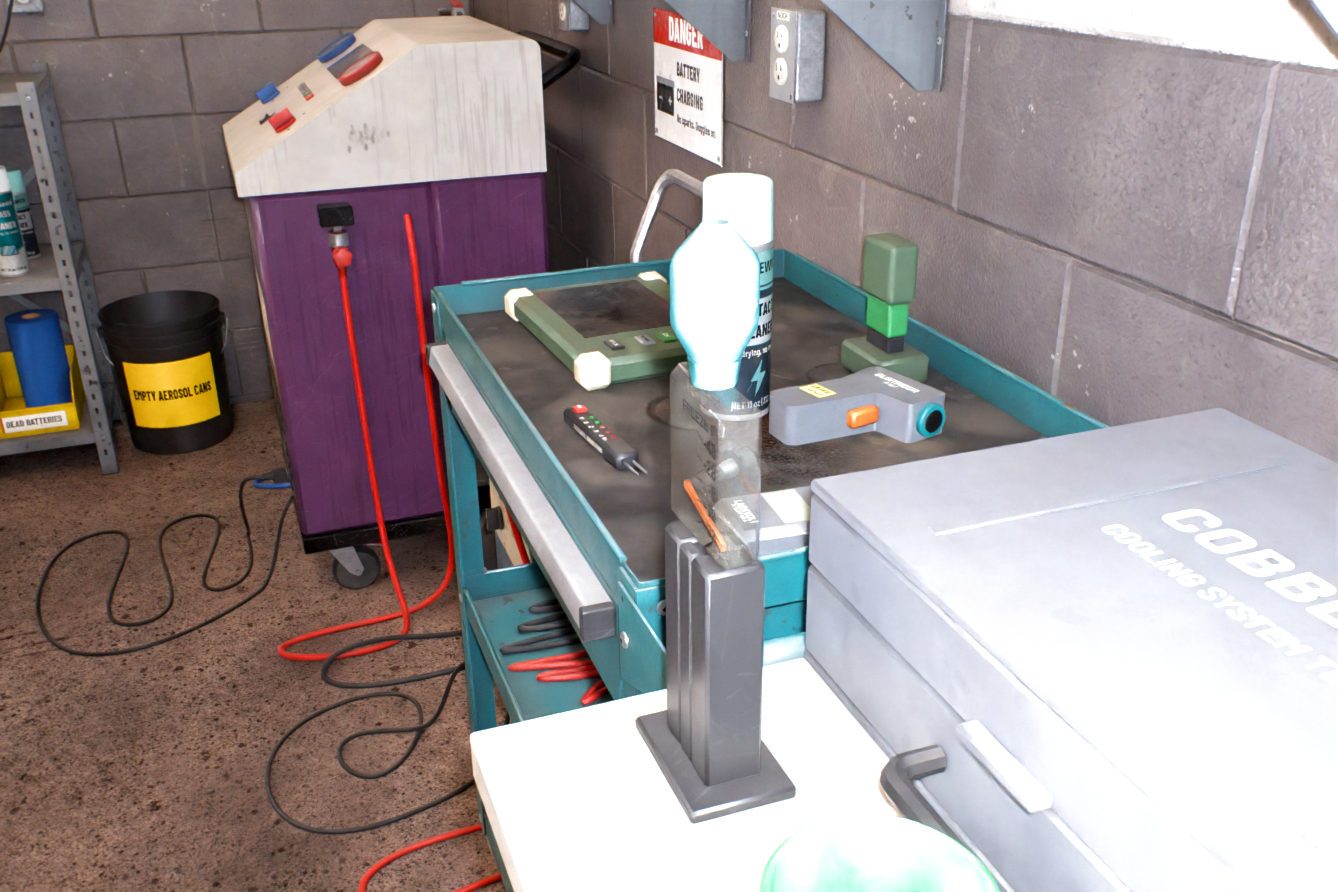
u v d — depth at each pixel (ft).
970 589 1.967
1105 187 3.572
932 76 4.283
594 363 3.991
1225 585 1.970
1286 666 1.763
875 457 3.534
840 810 2.098
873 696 2.233
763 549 2.949
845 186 5.036
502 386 3.728
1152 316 3.469
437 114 7.313
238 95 10.732
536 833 2.055
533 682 4.749
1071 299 3.793
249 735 7.092
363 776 6.722
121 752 6.962
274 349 7.563
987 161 4.093
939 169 4.373
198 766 6.842
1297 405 3.039
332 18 10.757
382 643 7.882
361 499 8.111
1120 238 3.544
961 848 1.543
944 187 4.361
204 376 10.584
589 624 2.879
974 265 4.255
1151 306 3.467
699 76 6.276
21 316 10.117
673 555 2.078
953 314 4.426
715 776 2.105
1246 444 2.470
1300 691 1.708
